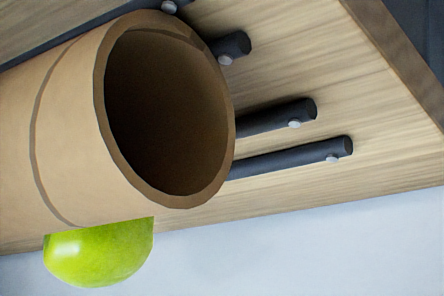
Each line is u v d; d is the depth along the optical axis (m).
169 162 0.317
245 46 0.300
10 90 0.275
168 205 0.257
